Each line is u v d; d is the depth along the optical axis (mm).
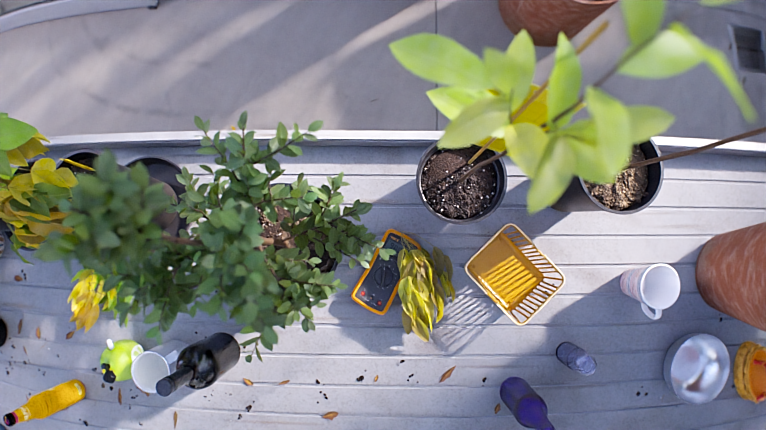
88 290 798
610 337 848
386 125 1644
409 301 769
